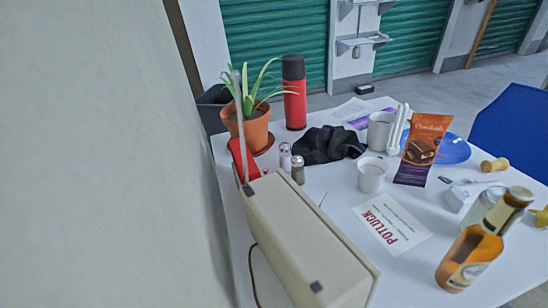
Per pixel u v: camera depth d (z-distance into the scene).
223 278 0.419
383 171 0.583
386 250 0.470
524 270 0.424
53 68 0.109
